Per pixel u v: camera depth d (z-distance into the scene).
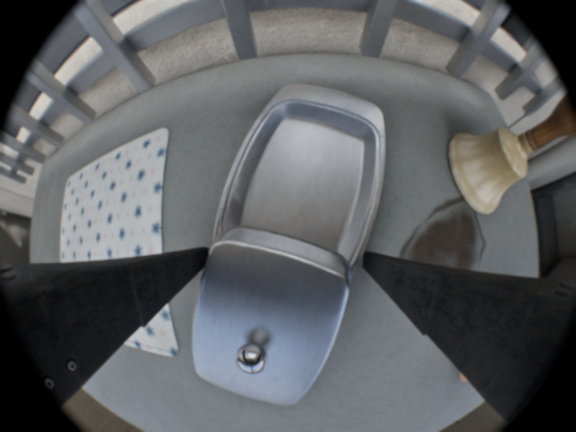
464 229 0.118
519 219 0.115
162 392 0.100
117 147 0.147
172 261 0.068
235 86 0.150
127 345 0.109
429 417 0.083
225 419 0.095
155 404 0.095
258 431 0.092
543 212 1.032
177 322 0.114
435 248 0.116
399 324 0.109
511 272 0.106
